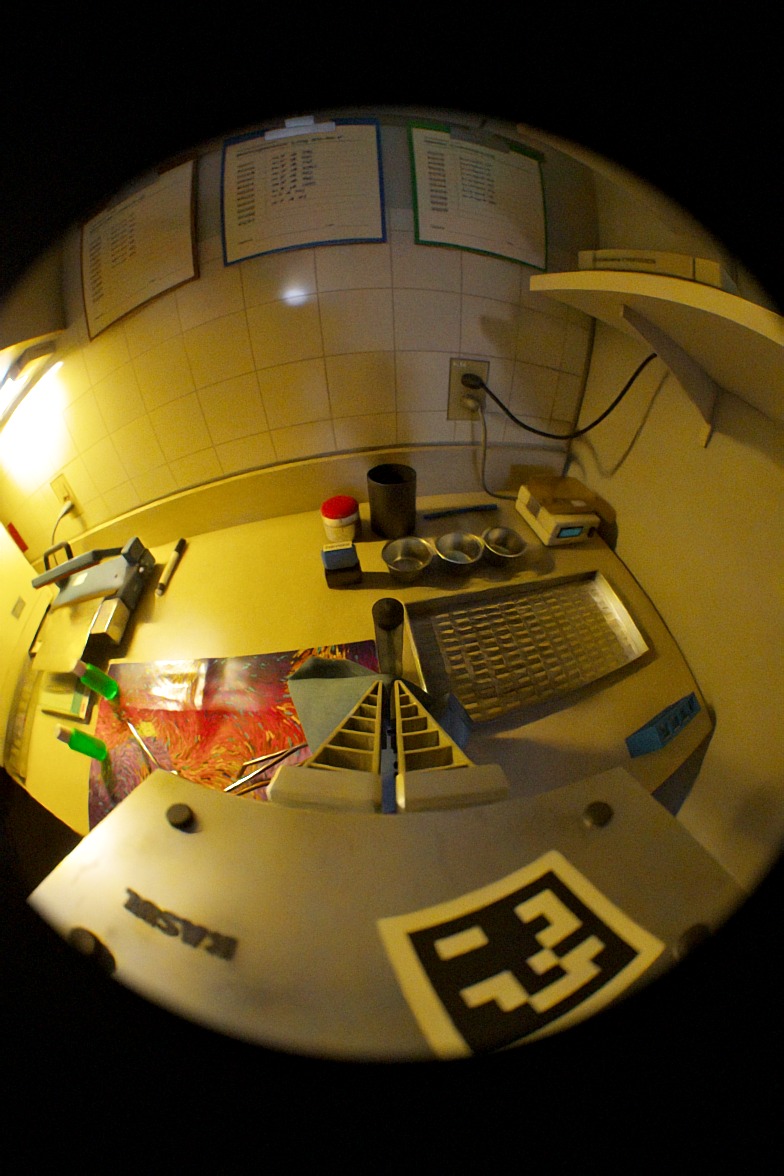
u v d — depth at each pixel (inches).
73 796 5.04
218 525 19.11
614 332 9.25
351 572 14.29
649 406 9.84
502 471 19.90
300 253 6.86
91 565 10.93
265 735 9.79
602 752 8.21
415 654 11.62
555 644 12.03
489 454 18.61
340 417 15.67
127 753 8.05
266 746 9.47
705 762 6.65
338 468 17.88
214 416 13.44
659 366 7.48
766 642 4.13
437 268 8.53
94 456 11.50
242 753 9.17
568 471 20.36
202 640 12.89
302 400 14.29
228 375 11.74
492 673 11.38
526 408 16.34
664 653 10.67
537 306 10.07
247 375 12.13
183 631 13.25
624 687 9.98
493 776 2.04
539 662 11.55
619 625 12.36
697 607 9.57
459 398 15.56
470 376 13.71
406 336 12.09
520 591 14.19
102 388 8.36
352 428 16.41
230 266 6.28
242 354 11.01
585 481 18.58
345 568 14.35
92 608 11.86
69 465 10.68
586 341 11.55
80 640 10.12
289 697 10.96
